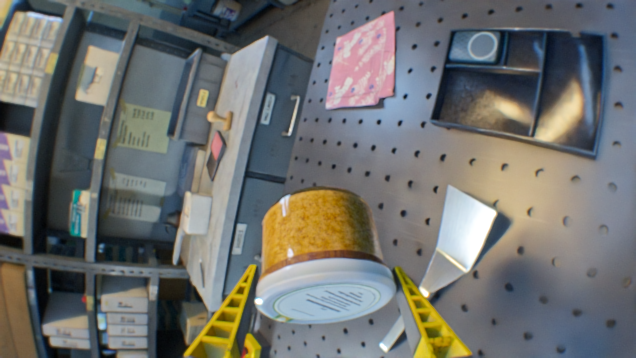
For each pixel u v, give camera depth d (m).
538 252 0.291
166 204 1.265
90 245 0.832
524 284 0.296
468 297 0.353
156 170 1.213
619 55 0.217
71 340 0.793
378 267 0.146
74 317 0.862
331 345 0.536
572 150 0.258
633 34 0.195
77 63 0.909
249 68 0.858
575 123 0.265
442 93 0.427
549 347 0.247
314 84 0.739
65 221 0.978
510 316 0.300
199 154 1.053
